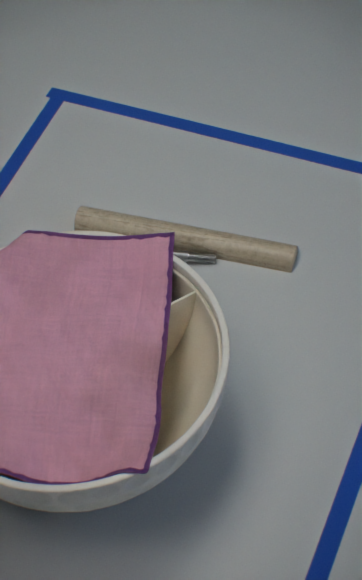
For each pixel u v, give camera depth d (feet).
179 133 3.833
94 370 2.802
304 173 3.689
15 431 2.697
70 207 3.636
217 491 2.965
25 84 4.027
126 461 2.611
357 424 3.077
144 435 2.668
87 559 2.857
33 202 3.657
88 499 2.606
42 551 2.876
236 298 3.372
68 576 2.829
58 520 2.930
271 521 2.903
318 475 2.982
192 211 3.603
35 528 2.918
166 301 2.926
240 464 3.013
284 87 3.960
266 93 3.944
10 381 2.785
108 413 2.715
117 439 2.672
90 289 2.986
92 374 2.794
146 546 2.873
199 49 4.111
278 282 3.404
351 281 3.395
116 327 2.876
